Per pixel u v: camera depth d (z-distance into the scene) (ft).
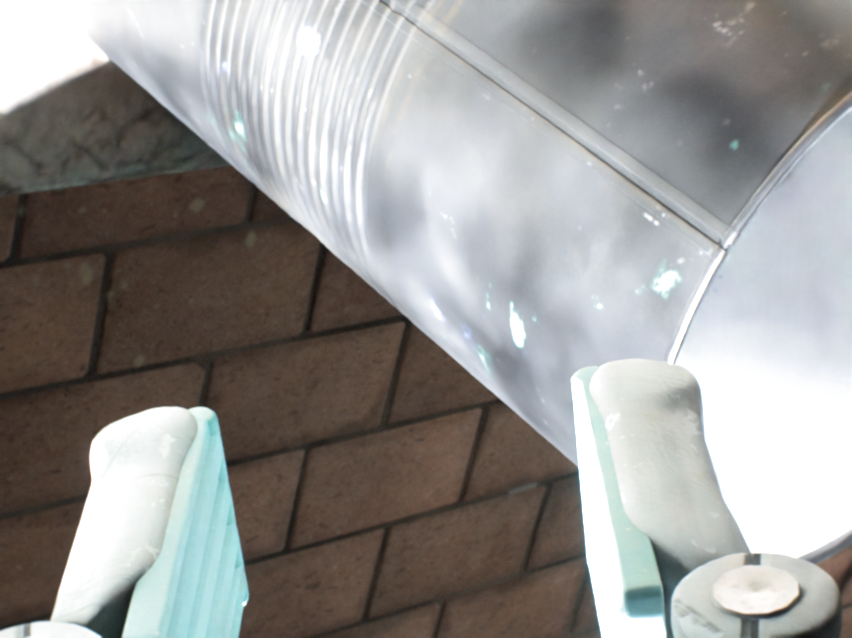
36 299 5.152
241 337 5.674
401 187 1.124
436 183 1.102
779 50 0.998
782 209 1.326
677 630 0.591
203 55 1.260
